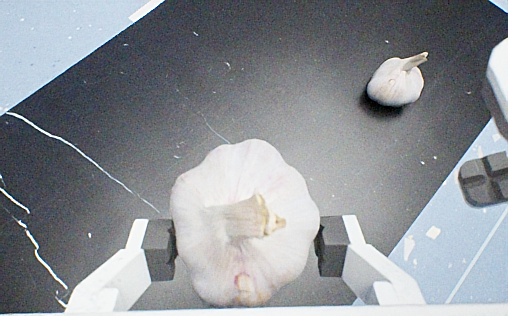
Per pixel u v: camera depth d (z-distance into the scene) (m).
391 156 0.417
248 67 0.438
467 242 0.393
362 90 0.444
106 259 0.347
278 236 0.125
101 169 0.376
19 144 0.376
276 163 0.137
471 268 0.384
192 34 0.445
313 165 0.403
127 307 0.134
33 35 0.423
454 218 0.401
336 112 0.429
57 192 0.364
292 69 0.443
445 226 0.397
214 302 0.135
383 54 0.466
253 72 0.436
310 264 0.366
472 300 0.372
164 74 0.422
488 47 0.488
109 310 0.112
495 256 0.391
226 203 0.123
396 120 0.434
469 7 0.510
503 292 0.379
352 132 0.422
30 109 0.391
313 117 0.424
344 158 0.410
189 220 0.128
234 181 0.127
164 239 0.138
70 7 0.442
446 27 0.493
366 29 0.477
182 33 0.444
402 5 0.498
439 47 0.479
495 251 0.393
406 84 0.399
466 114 0.448
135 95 0.409
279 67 0.442
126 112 0.401
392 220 0.391
